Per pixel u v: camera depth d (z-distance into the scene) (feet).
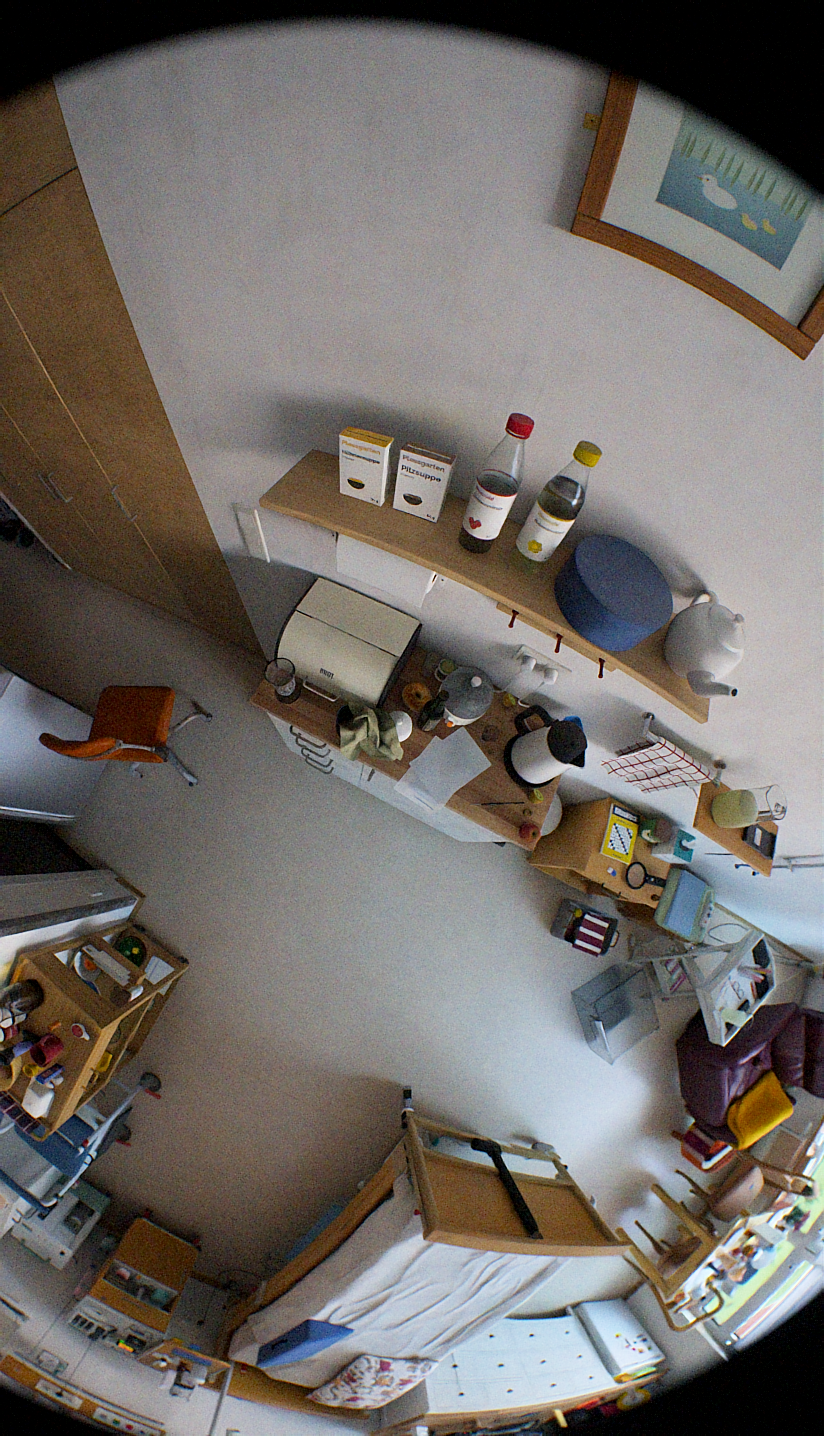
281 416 1.991
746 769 2.354
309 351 1.484
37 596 7.652
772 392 0.571
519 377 1.191
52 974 3.120
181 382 1.941
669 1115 4.153
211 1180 4.219
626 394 0.994
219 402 2.033
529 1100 4.630
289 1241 3.753
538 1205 2.675
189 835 6.068
